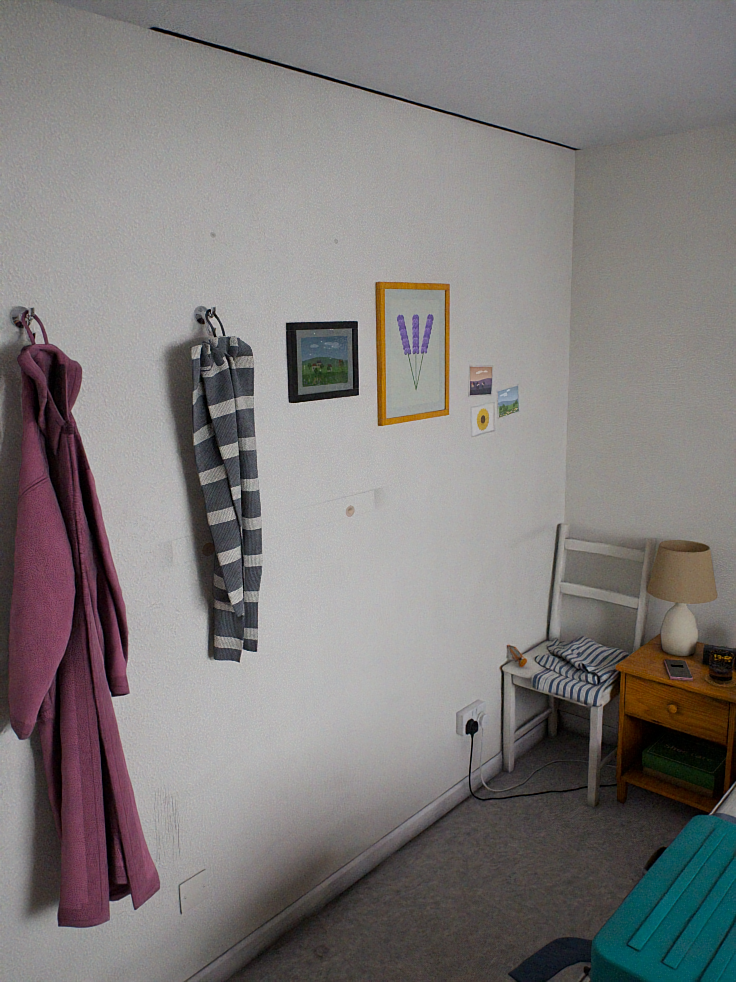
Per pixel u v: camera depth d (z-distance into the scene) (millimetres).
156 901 2053
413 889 2594
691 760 2925
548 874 2649
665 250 2961
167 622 1973
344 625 2461
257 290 2054
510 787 3133
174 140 1825
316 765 2444
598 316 3173
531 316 3036
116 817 1723
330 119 2167
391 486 2546
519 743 3344
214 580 2029
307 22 1729
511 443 3041
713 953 1356
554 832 2864
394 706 2699
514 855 2747
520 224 2905
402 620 2674
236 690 2167
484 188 2718
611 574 3322
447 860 2729
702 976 1306
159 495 1911
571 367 3286
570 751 3395
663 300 2996
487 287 2801
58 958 1862
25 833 1762
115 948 1977
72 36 1625
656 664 2909
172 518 1947
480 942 2367
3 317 1592
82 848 1690
